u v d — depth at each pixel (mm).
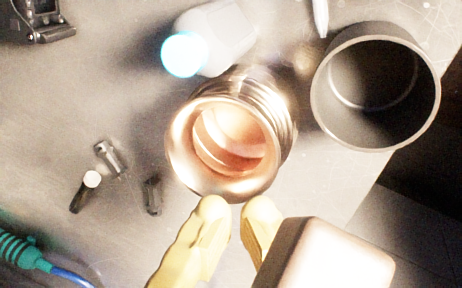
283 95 341
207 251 211
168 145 328
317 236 94
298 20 360
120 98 439
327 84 363
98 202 504
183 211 474
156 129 442
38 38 381
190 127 336
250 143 410
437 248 1052
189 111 317
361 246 95
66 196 515
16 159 514
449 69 972
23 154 507
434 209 1223
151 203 464
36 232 555
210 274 219
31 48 445
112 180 485
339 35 334
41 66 451
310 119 391
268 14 365
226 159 402
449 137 1228
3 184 537
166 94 423
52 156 496
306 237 94
